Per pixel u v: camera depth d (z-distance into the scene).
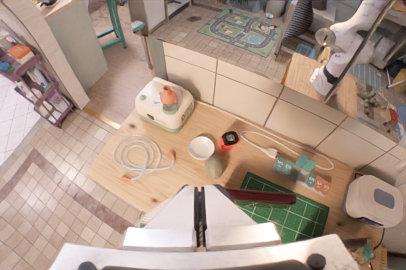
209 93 0.725
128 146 0.659
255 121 0.736
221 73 0.619
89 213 1.306
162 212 0.091
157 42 0.619
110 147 0.653
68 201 1.327
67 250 0.052
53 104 1.537
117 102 1.795
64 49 1.367
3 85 1.860
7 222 1.177
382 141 0.507
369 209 0.484
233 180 0.626
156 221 0.084
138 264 0.052
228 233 0.074
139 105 0.638
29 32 0.951
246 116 0.736
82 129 1.638
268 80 0.558
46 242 1.146
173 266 0.053
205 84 0.695
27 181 1.352
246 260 0.055
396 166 0.529
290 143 0.699
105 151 0.645
